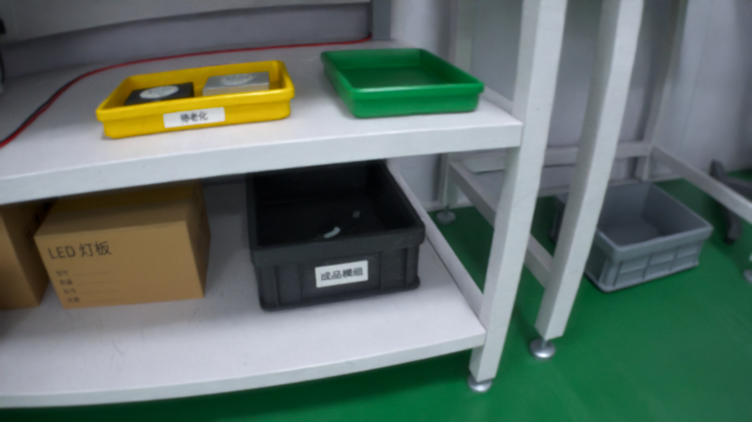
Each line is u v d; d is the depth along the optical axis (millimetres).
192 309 712
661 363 807
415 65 724
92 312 682
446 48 1107
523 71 519
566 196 1151
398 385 782
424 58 704
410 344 671
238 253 852
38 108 577
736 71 1425
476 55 1137
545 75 508
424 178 1269
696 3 1236
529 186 578
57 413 651
